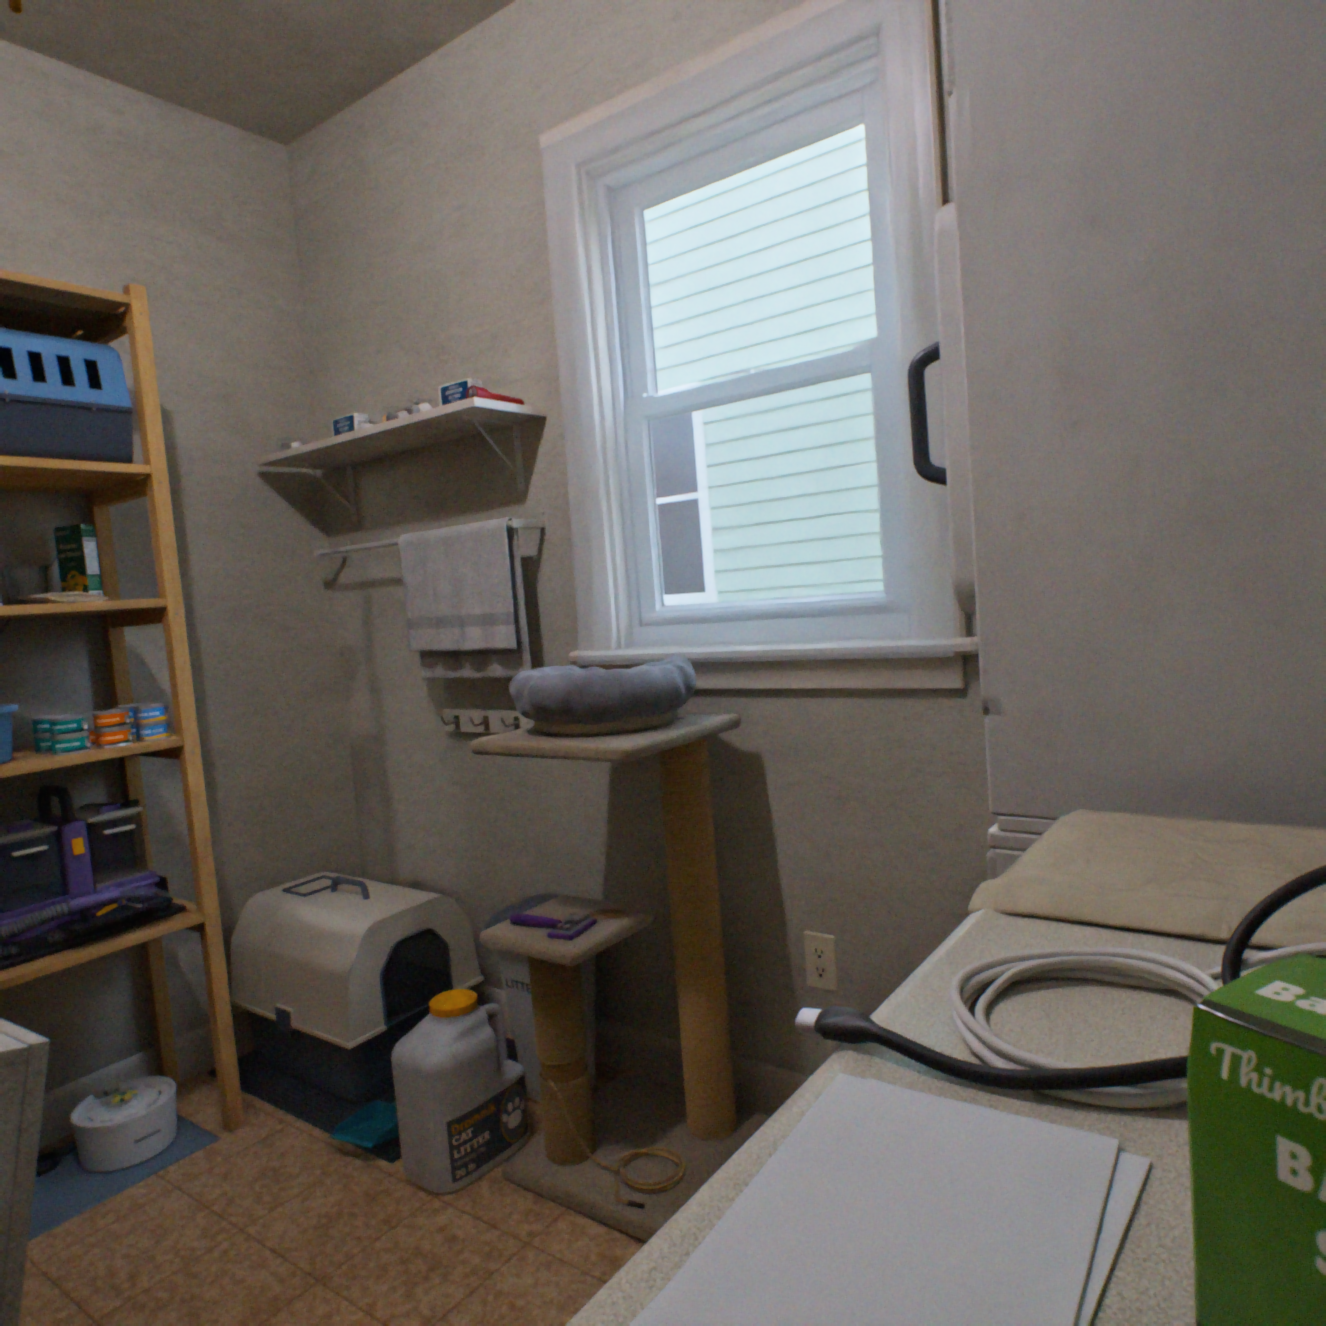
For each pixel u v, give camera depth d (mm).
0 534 2006
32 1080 847
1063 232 838
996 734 922
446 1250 1606
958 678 1591
